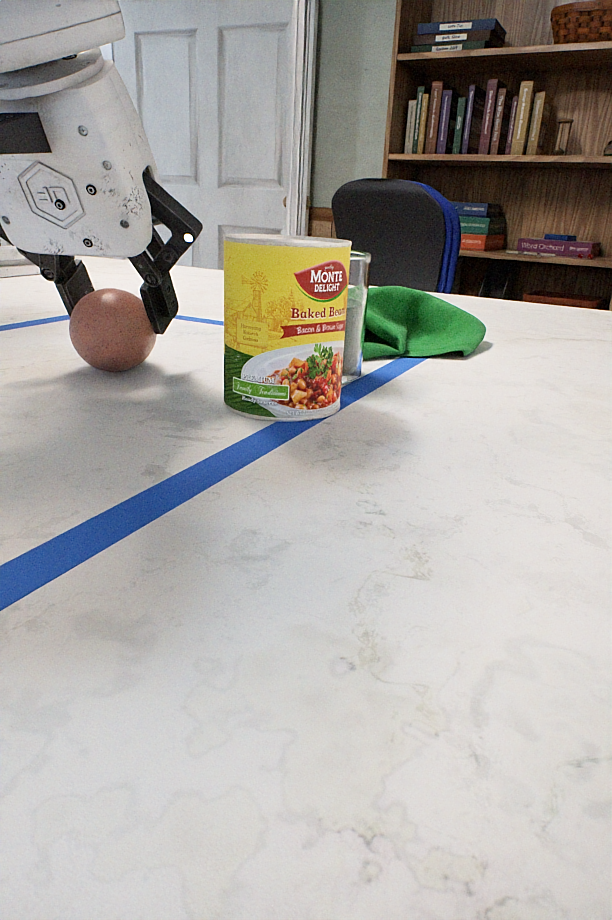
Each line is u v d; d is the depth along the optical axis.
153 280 0.433
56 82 0.335
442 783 0.148
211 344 0.580
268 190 2.917
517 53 2.114
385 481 0.310
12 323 0.627
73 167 0.367
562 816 0.142
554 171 2.428
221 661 0.184
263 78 2.766
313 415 0.391
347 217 1.959
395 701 0.172
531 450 0.360
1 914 0.117
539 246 2.360
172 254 0.419
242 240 0.356
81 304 0.441
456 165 2.559
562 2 2.259
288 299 0.359
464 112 2.328
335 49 2.711
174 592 0.215
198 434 0.359
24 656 0.182
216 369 0.496
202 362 0.515
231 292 0.374
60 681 0.173
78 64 0.348
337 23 2.675
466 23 2.198
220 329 0.649
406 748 0.157
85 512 0.265
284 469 0.318
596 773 0.153
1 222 0.410
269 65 2.738
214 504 0.278
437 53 2.229
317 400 0.388
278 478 0.307
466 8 2.407
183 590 0.216
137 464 0.315
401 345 0.563
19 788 0.142
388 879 0.127
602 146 2.330
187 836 0.133
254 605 0.210
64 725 0.159
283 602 0.212
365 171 2.805
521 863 0.131
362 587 0.223
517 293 2.624
